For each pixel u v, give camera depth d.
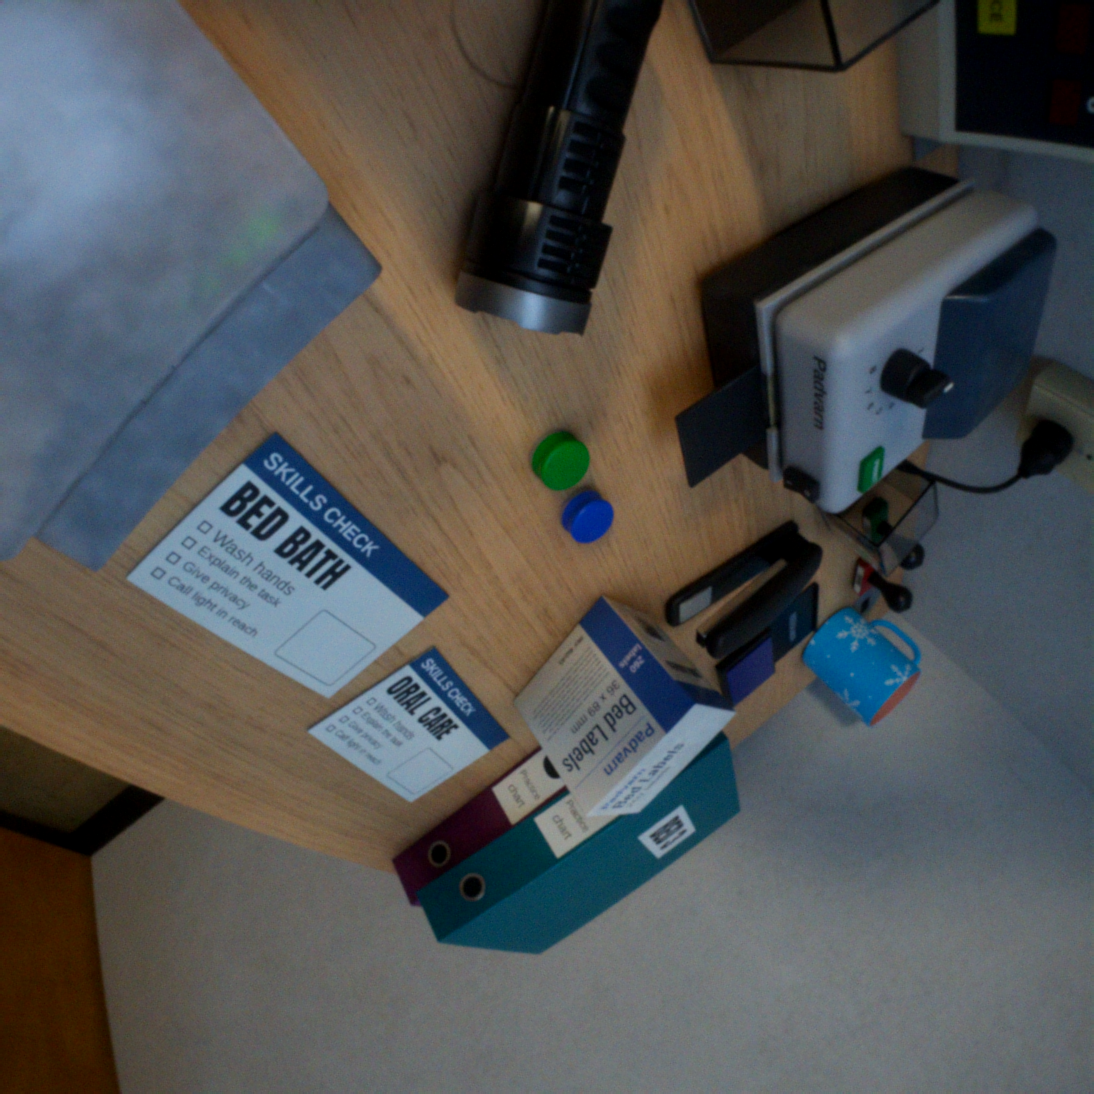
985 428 0.510
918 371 0.253
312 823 0.439
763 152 0.280
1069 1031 0.489
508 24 0.192
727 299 0.294
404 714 0.408
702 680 0.428
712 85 0.244
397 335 0.254
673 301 0.315
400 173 0.212
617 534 0.409
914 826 0.708
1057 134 0.240
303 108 0.181
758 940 0.707
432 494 0.315
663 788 0.472
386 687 0.383
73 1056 0.816
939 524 0.663
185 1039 0.877
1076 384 0.373
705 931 0.739
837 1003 0.625
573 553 0.399
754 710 0.775
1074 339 0.366
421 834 0.531
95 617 0.254
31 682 0.252
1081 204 0.297
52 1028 0.821
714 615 0.479
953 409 0.305
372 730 0.402
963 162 0.358
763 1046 0.628
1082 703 0.574
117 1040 0.911
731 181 0.283
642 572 0.450
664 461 0.389
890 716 0.802
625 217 0.270
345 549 0.305
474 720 0.454
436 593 0.355
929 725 0.771
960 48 0.241
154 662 0.286
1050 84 0.223
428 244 0.235
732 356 0.322
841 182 0.317
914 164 0.335
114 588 0.251
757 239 0.315
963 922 0.616
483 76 0.202
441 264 0.244
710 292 0.303
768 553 0.517
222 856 1.083
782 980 0.667
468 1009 0.781
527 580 0.392
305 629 0.322
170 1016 0.912
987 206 0.270
